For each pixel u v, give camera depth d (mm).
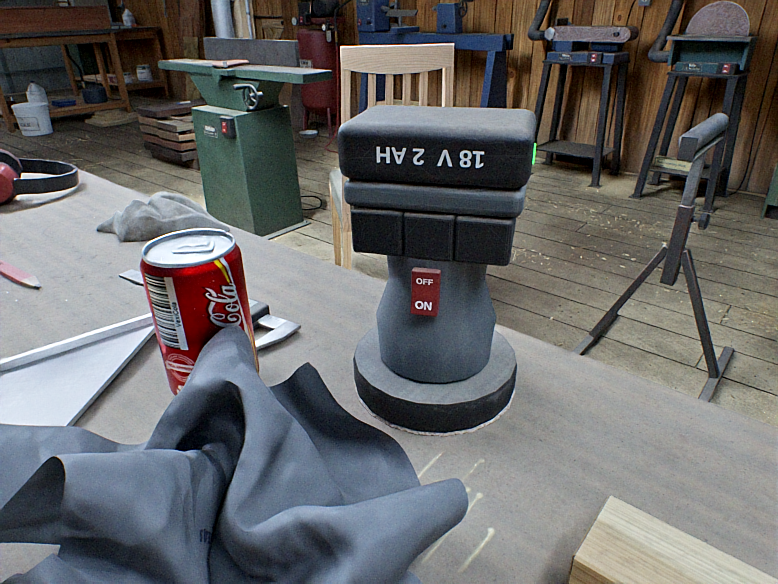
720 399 1686
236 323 382
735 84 2897
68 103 5951
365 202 334
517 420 386
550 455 355
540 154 4290
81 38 5746
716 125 1502
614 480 336
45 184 839
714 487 330
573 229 2951
